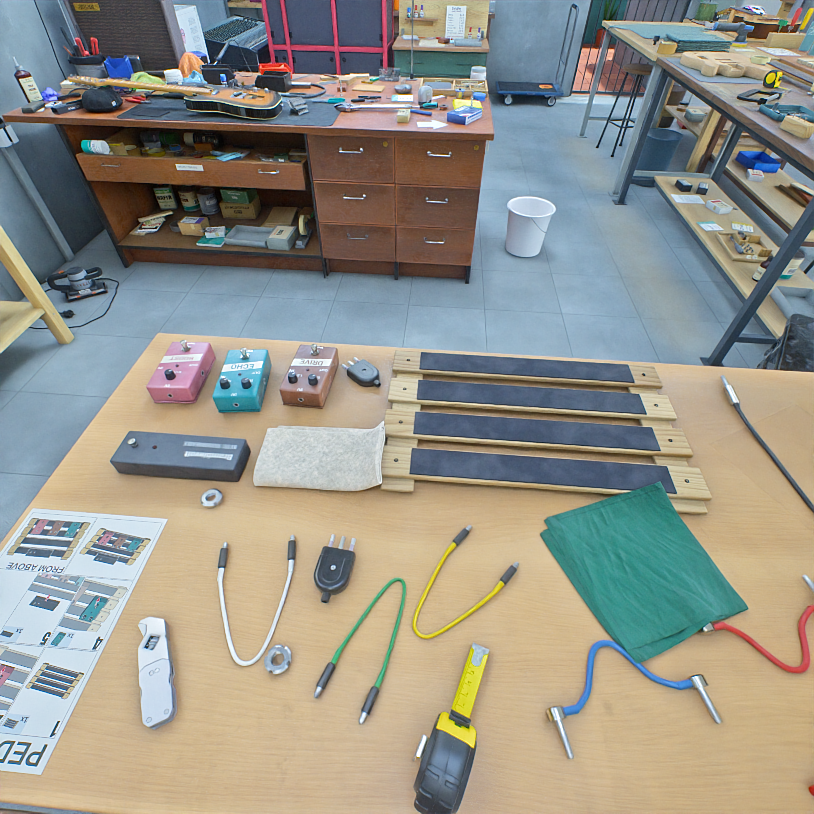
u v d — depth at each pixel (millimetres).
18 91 2292
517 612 504
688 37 2893
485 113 2177
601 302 2429
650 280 2588
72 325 2239
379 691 445
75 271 2315
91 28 2421
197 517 580
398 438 658
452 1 3495
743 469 641
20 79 2111
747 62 2403
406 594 516
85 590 514
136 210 2658
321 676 451
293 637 483
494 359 765
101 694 446
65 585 518
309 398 694
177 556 544
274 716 435
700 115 3945
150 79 2398
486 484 602
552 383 758
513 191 3441
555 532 567
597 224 3072
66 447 1720
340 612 502
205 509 588
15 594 510
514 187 3494
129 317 2289
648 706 444
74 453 647
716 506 599
